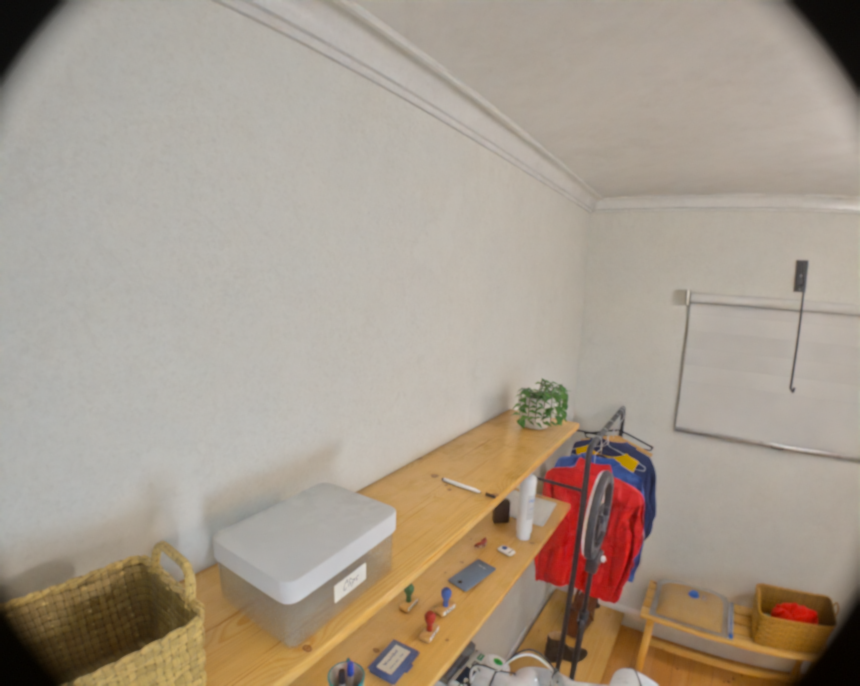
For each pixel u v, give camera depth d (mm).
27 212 484
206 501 746
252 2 674
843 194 1781
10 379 489
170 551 517
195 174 666
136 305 618
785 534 2141
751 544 2246
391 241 1089
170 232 646
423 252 1209
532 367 2044
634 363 2544
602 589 1982
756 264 2134
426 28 855
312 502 783
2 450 484
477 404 1600
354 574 683
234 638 594
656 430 2506
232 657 559
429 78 1068
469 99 1209
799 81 872
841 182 1603
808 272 1997
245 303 772
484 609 1139
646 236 2435
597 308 2634
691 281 2326
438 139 1207
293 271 852
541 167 1794
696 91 1035
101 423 591
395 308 1133
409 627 1066
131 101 568
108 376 594
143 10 551
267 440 845
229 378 762
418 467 1233
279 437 868
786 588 2055
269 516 727
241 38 691
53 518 540
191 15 613
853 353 1891
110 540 610
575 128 1400
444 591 1114
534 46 904
